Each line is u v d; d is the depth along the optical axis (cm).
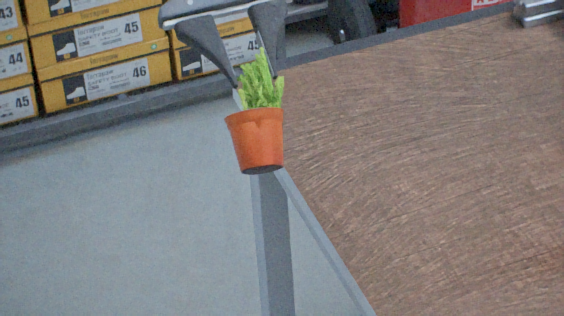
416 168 177.9
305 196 174.7
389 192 174.5
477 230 167.9
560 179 174.6
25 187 307.3
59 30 300.2
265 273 212.0
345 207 172.7
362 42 201.8
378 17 323.2
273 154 133.3
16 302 278.1
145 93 315.9
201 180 306.0
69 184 307.3
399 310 157.9
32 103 308.9
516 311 156.6
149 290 279.2
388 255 165.3
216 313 273.1
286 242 209.5
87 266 285.7
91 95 313.4
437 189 174.4
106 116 313.2
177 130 320.8
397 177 176.7
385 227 169.3
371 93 191.2
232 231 292.1
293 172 178.6
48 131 309.9
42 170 311.8
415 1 297.5
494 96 189.3
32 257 288.7
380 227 169.4
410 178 176.4
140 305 275.9
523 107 187.0
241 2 138.7
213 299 276.2
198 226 293.9
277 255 210.4
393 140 182.7
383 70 195.4
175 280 281.1
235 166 309.2
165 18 136.1
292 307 218.3
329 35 348.6
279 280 213.7
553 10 202.7
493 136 182.3
